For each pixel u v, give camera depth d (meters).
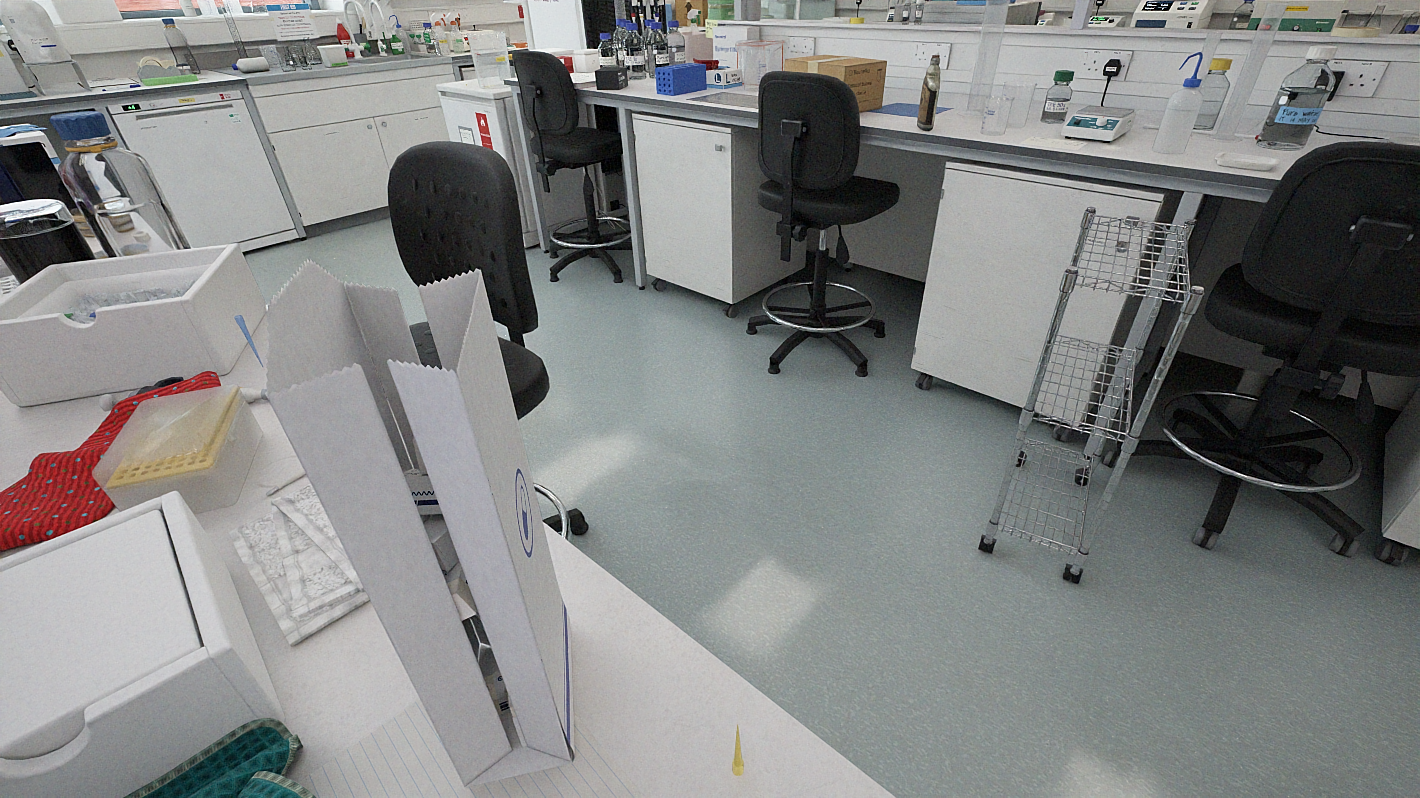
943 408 2.263
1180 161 1.547
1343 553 1.649
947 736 1.296
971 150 1.834
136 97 3.139
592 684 0.437
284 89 3.553
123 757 0.350
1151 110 2.090
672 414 2.271
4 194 1.292
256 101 3.480
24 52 2.917
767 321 2.693
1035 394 1.404
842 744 1.288
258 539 0.547
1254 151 1.612
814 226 2.269
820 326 2.580
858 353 2.445
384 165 4.080
